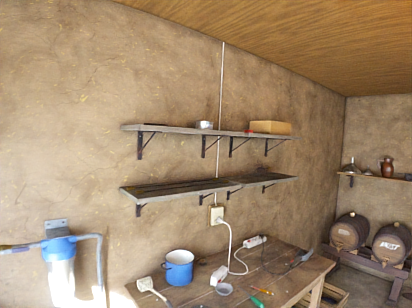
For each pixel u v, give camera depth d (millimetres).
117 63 1022
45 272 892
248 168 1668
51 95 867
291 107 1964
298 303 1958
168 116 1215
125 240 1121
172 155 1251
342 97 2700
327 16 999
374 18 943
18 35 763
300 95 2046
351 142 2725
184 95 1267
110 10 972
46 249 791
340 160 2813
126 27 1028
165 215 1256
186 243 1365
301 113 2080
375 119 2499
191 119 1311
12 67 767
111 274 1084
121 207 1096
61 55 872
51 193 898
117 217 1087
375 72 1709
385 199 2412
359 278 2419
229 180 1401
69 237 858
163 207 1244
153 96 1151
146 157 1156
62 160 916
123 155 1081
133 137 1104
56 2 830
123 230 1111
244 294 1084
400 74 1660
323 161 2474
